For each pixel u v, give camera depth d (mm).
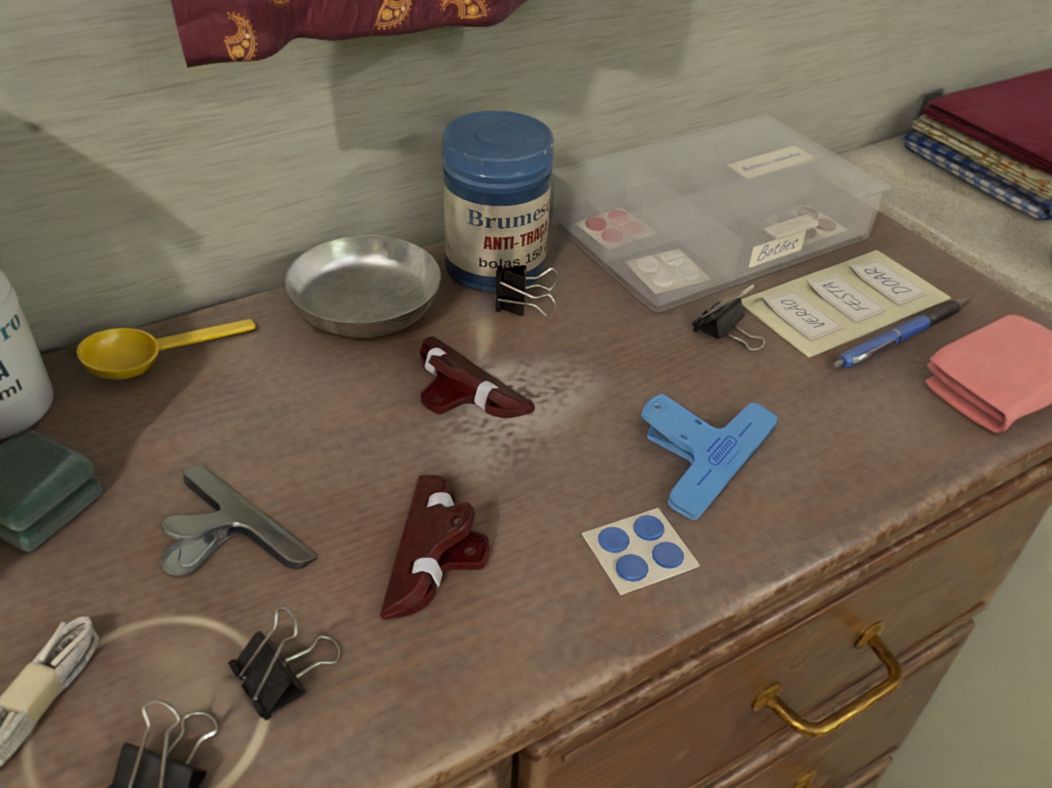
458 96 652
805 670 589
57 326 598
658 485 516
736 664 511
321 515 490
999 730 947
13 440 484
